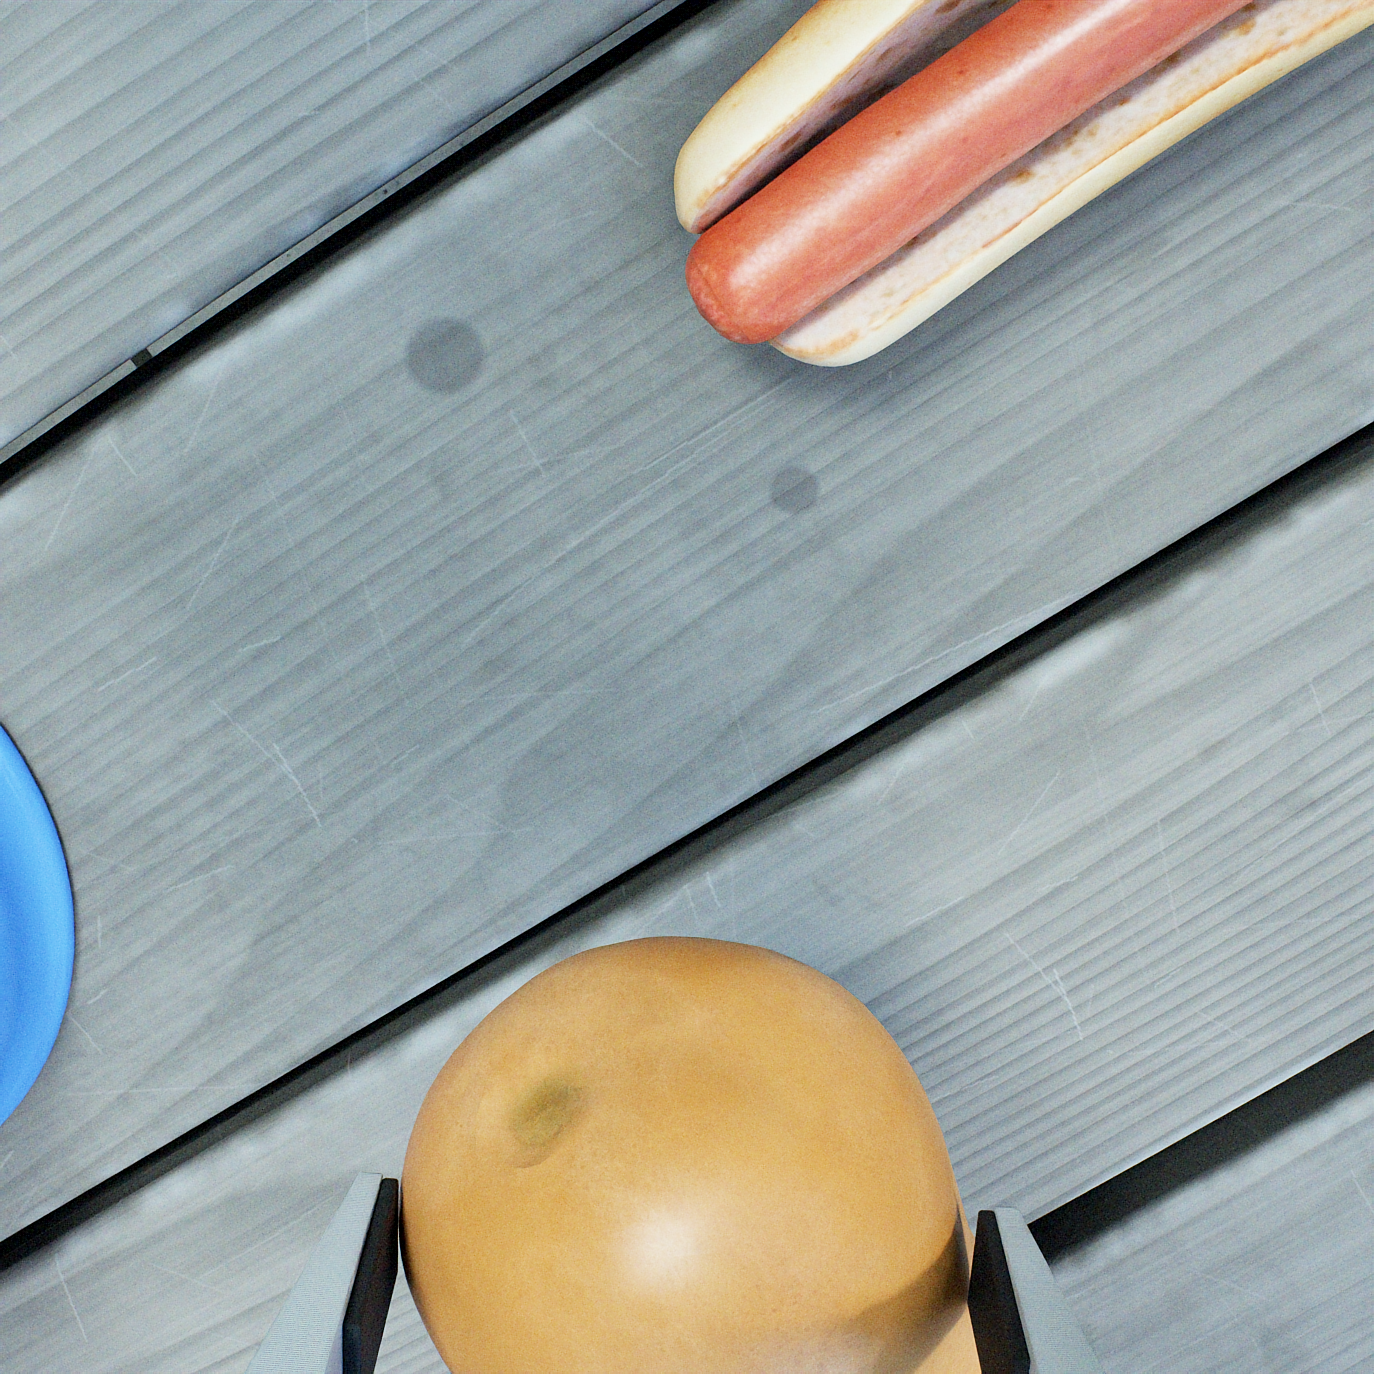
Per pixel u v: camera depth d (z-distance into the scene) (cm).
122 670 36.6
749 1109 23.4
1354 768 39.6
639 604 36.9
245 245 33.7
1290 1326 45.4
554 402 35.2
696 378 35.3
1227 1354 45.6
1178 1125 42.7
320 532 35.8
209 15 32.1
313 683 37.0
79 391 34.6
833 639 37.5
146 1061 39.9
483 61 32.8
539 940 40.6
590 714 37.7
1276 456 36.8
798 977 25.2
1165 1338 45.2
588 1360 22.8
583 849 38.8
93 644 36.3
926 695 39.7
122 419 34.9
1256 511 38.2
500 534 36.1
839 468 36.2
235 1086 40.3
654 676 37.5
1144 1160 45.2
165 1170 41.7
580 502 36.0
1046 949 40.6
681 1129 23.2
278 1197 41.5
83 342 34.1
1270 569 37.7
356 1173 41.4
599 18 32.7
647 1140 23.2
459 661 37.0
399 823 38.3
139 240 33.5
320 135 33.0
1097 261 35.0
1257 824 39.9
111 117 32.6
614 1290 22.7
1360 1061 43.8
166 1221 41.6
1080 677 38.2
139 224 33.4
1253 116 34.2
